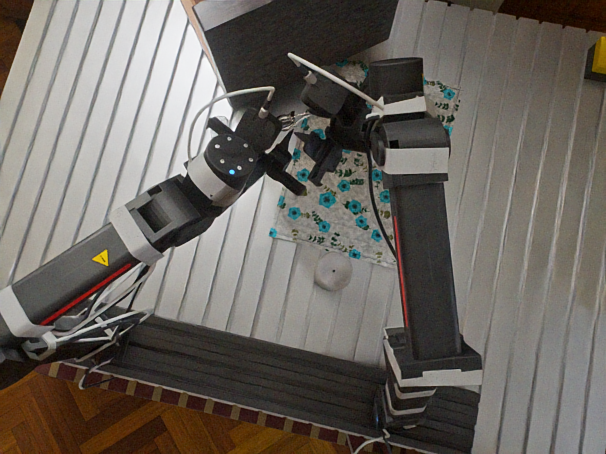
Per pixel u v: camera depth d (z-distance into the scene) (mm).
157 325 994
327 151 692
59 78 1120
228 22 747
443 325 542
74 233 1062
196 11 747
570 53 1113
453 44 1121
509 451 977
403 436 947
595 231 1047
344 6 847
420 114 580
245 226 1059
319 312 1026
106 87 1115
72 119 1104
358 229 1050
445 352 543
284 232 1051
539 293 1027
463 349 565
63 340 681
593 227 1048
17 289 562
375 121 588
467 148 1093
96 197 1074
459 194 1076
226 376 969
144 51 1129
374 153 583
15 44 1965
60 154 1091
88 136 1097
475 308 1024
